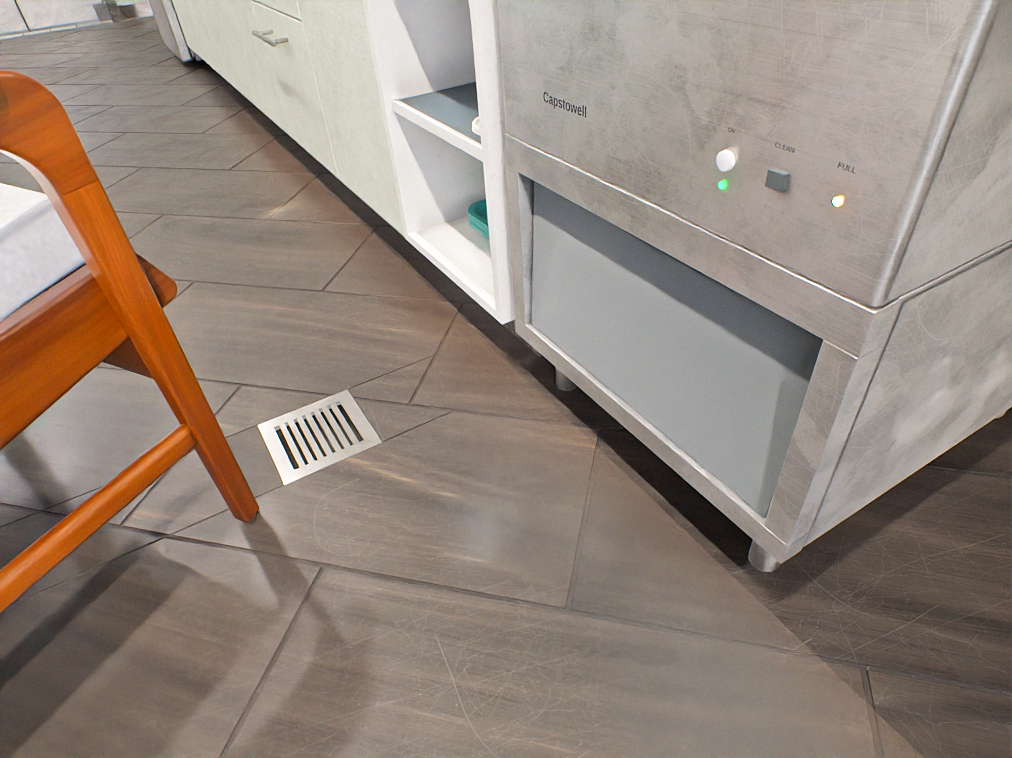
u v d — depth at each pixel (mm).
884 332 465
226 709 658
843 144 413
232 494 798
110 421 1027
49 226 580
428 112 995
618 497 838
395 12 996
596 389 821
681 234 576
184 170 1908
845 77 396
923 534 765
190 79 2797
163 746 633
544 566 764
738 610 705
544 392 1012
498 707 641
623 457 893
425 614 726
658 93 535
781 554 626
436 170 1177
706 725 615
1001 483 815
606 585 739
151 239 1550
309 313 1240
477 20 721
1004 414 909
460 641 698
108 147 2130
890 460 637
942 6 338
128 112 2450
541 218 811
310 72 1364
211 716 653
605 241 712
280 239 1502
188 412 705
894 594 708
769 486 618
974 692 623
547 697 646
